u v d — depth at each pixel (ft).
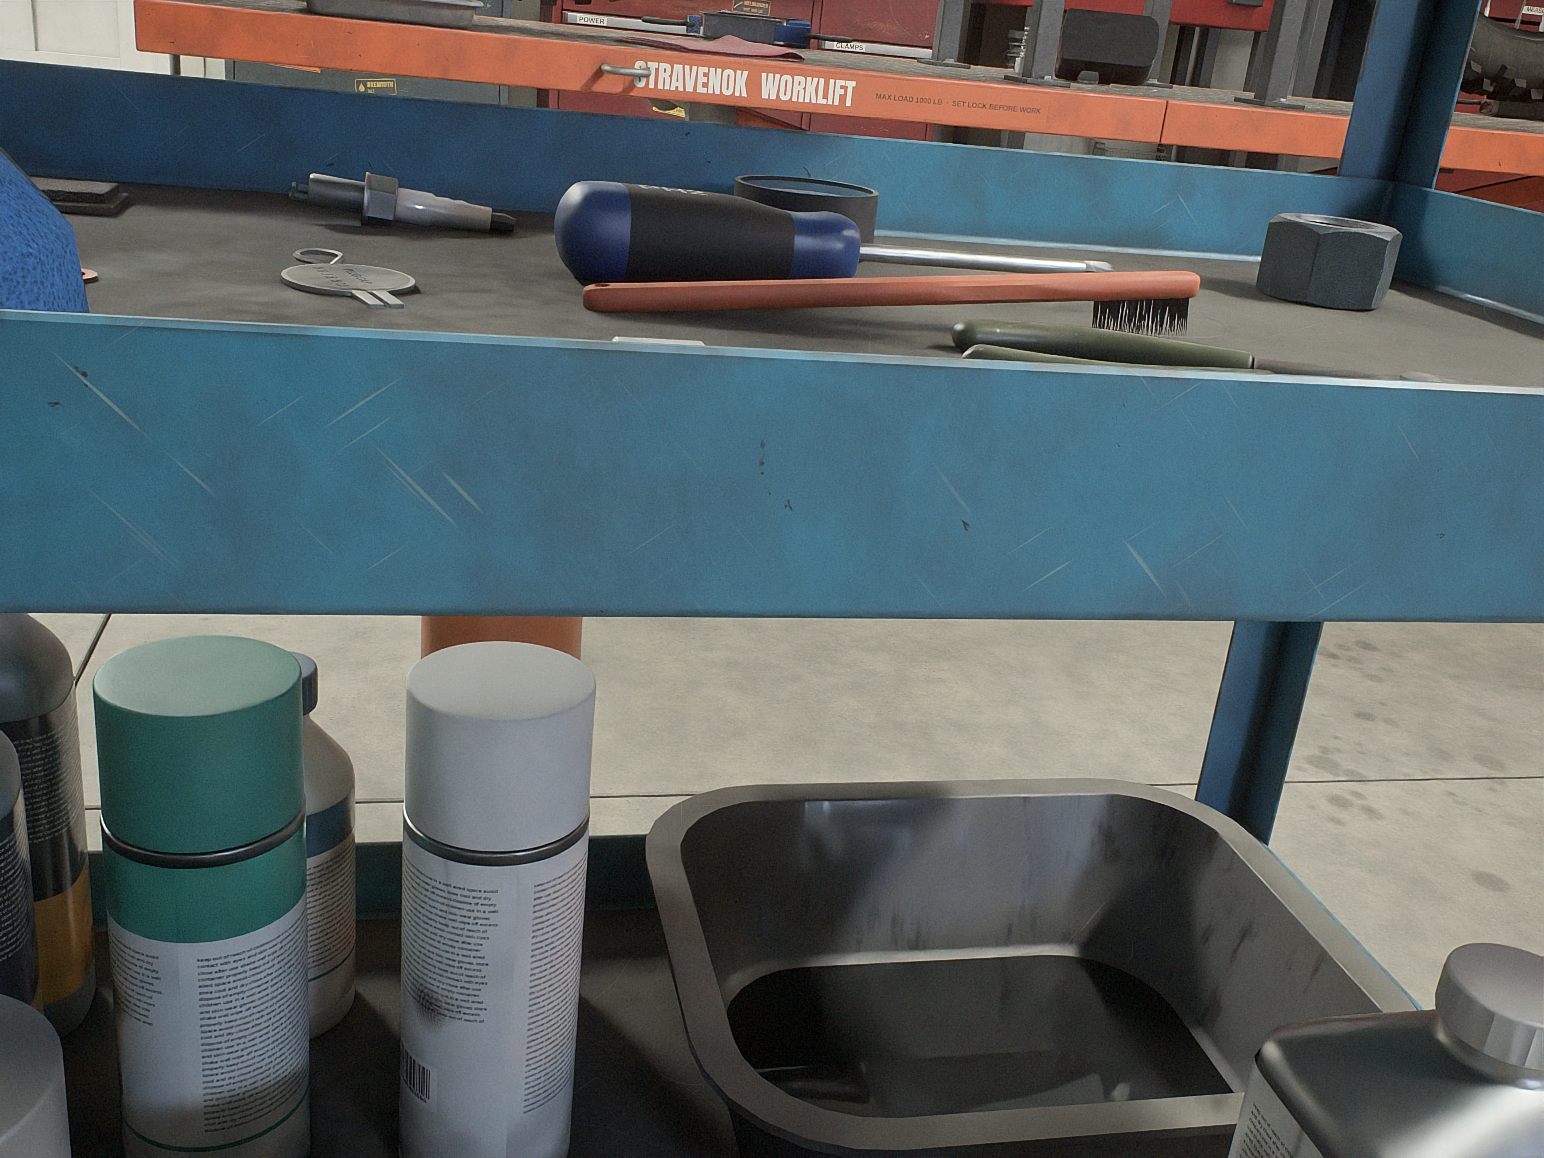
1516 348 1.773
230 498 0.708
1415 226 2.240
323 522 0.722
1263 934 2.199
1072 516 0.810
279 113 1.923
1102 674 4.657
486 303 1.431
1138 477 0.810
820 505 0.775
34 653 1.881
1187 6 13.160
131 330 0.671
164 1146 1.751
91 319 0.667
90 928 2.088
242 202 1.847
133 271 1.404
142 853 1.610
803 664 4.501
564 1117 1.897
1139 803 2.431
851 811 2.334
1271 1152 1.375
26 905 1.738
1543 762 4.377
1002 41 14.765
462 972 1.728
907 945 2.390
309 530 0.722
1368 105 2.251
